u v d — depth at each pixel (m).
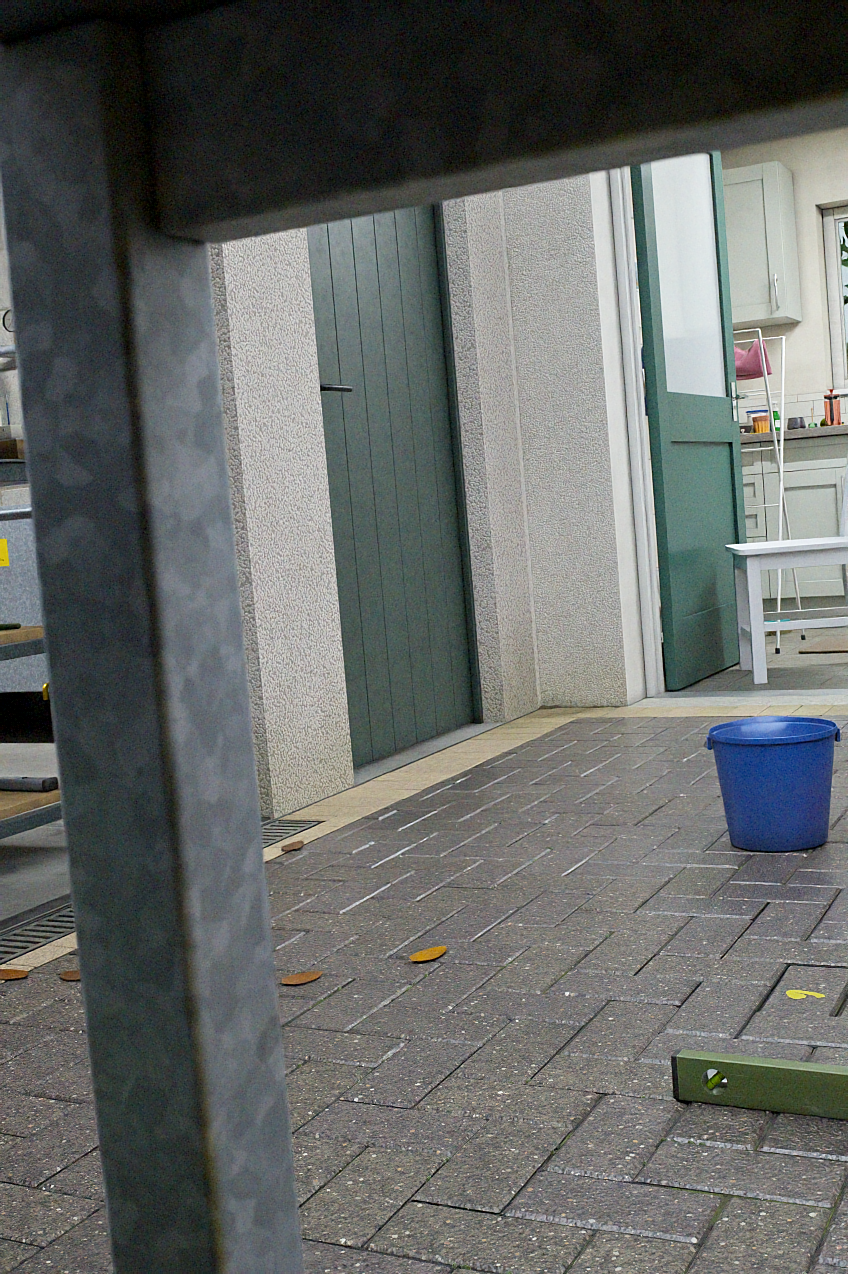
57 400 0.279
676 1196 1.409
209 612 0.289
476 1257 1.323
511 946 2.257
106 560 0.278
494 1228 1.375
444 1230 1.379
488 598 4.554
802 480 6.558
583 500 4.696
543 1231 1.361
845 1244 1.289
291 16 0.259
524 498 4.772
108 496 0.276
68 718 0.287
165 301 0.280
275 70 0.261
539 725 4.458
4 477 2.990
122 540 0.276
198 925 0.282
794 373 7.089
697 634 5.142
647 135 0.233
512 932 2.332
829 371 7.105
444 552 4.454
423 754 4.102
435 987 2.096
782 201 6.767
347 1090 1.749
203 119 0.269
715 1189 1.416
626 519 4.761
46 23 0.269
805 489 6.564
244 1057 0.295
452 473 4.524
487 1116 1.636
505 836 3.010
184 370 0.285
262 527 3.375
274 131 0.263
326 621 3.619
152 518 0.275
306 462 3.559
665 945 2.207
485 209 4.575
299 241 3.565
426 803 3.415
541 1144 1.547
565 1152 1.524
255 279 3.383
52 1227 1.447
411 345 4.304
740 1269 1.263
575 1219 1.379
